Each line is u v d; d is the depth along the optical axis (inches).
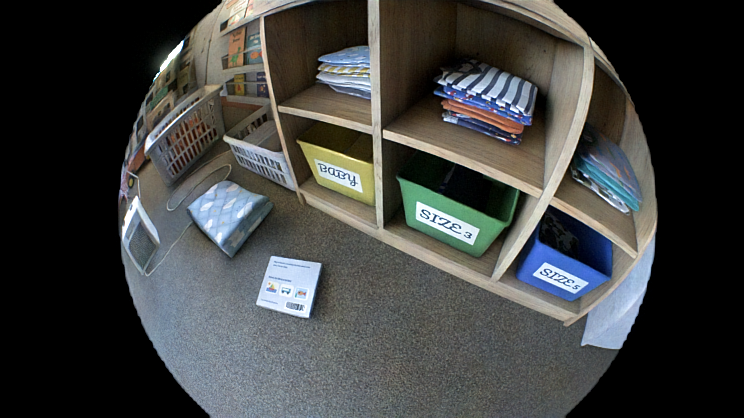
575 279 15.83
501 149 15.48
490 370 17.96
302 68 20.63
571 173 14.31
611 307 14.41
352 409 15.99
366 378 18.16
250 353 18.58
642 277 9.00
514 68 20.24
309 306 21.92
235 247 25.90
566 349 17.57
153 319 16.88
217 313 20.84
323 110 18.88
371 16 10.52
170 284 21.88
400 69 15.11
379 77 13.60
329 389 17.22
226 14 29.26
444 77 15.06
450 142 15.71
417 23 13.82
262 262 25.52
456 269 23.84
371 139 28.77
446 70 15.71
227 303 21.84
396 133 16.32
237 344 18.95
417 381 17.92
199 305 21.00
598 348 15.77
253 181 34.18
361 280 24.56
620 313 11.54
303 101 20.45
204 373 15.23
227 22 30.76
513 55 19.14
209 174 35.80
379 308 22.67
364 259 26.11
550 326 19.93
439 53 19.33
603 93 14.08
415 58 16.10
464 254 22.81
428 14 14.30
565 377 15.08
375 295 23.53
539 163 14.74
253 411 13.92
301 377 17.75
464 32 20.14
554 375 15.83
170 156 33.80
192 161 38.37
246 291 23.07
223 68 40.92
